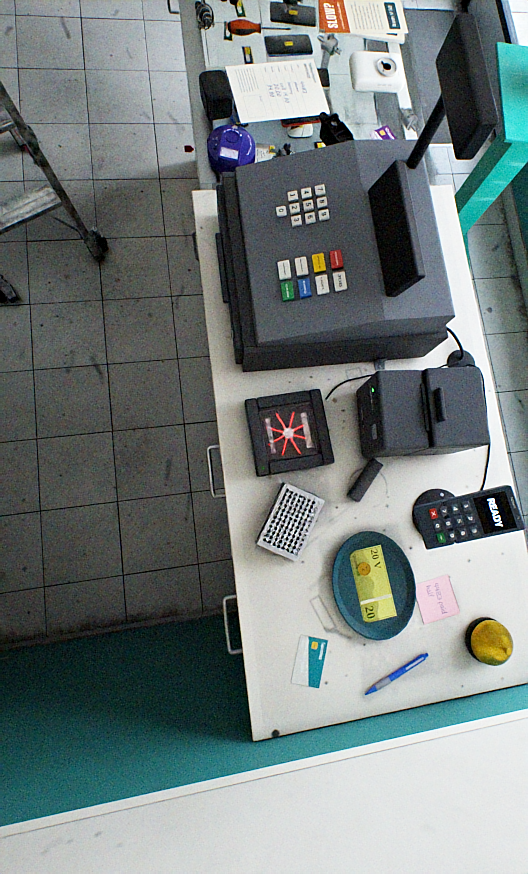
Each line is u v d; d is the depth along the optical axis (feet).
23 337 5.518
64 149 5.998
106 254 5.838
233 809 1.819
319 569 2.478
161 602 5.235
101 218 5.910
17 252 5.682
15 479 5.239
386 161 2.279
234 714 2.633
